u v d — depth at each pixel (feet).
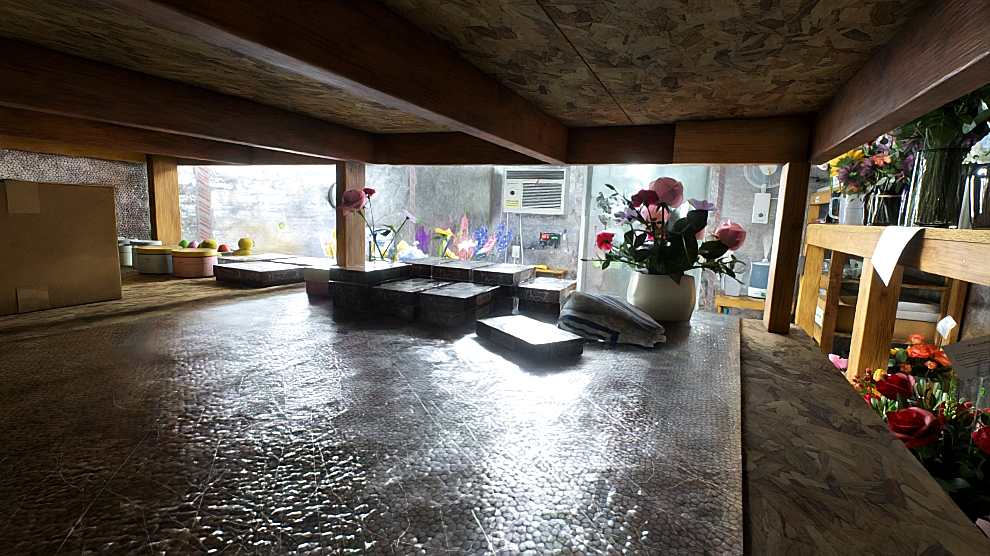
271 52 1.285
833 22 1.635
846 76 2.219
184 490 1.149
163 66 2.522
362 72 1.572
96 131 3.917
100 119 2.536
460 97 2.177
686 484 1.264
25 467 1.218
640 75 2.335
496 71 2.367
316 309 3.185
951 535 1.121
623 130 3.623
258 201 7.193
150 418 1.516
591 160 3.749
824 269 11.157
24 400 1.610
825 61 2.028
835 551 1.049
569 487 1.228
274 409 1.619
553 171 14.236
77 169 5.110
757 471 1.373
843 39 1.780
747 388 2.054
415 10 1.677
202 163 5.620
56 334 2.379
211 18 1.097
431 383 1.920
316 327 2.720
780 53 1.954
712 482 1.279
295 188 7.806
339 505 1.116
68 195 2.980
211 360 2.088
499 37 1.904
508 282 3.369
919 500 1.260
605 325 2.690
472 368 2.123
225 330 2.579
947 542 1.095
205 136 3.045
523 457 1.369
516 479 1.255
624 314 2.730
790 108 2.880
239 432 1.448
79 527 1.006
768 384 2.116
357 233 4.624
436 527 1.053
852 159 6.260
